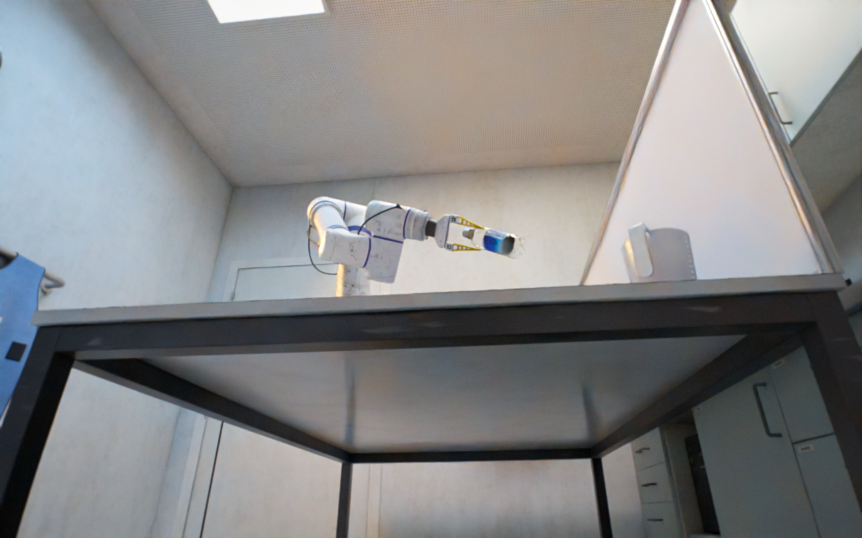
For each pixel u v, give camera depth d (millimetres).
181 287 2999
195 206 3192
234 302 773
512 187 3453
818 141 1440
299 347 759
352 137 3231
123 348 764
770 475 1227
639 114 1500
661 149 1382
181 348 761
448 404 1377
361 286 1817
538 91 2891
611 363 1024
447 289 3126
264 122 3097
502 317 729
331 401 1331
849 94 1275
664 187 1375
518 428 1769
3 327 1771
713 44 1044
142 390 1011
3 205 1879
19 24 1969
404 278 3193
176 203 2990
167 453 2777
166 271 2862
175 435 2847
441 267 3205
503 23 2486
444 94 2908
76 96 2260
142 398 2602
